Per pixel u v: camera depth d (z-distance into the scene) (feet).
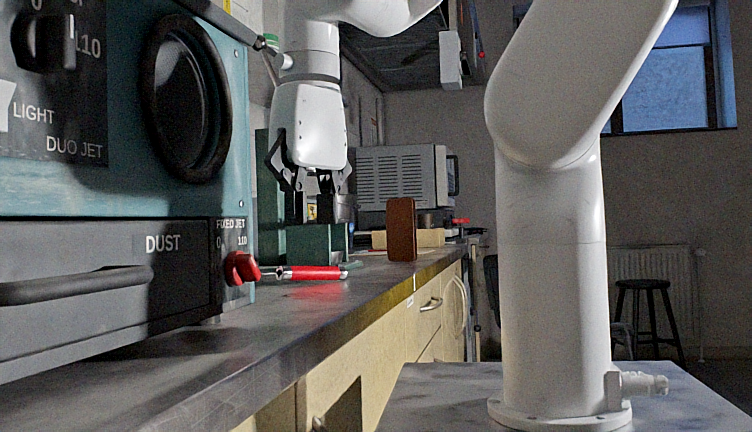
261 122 7.432
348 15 2.351
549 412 1.693
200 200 1.777
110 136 1.394
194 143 1.895
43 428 0.968
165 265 1.587
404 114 14.635
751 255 12.947
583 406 1.684
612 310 13.202
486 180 14.178
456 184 10.622
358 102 12.244
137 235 1.474
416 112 14.574
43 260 1.177
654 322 12.515
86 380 1.284
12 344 1.091
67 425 0.982
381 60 12.220
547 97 1.488
